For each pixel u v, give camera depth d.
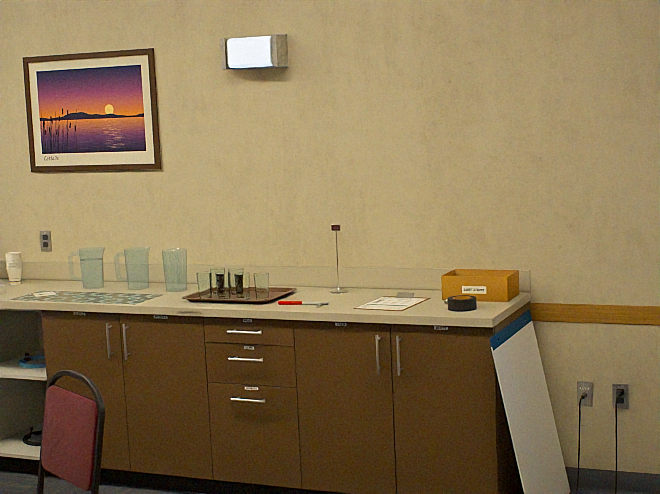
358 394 5.135
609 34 5.098
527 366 5.169
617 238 5.204
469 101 5.387
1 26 6.361
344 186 5.690
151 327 5.513
